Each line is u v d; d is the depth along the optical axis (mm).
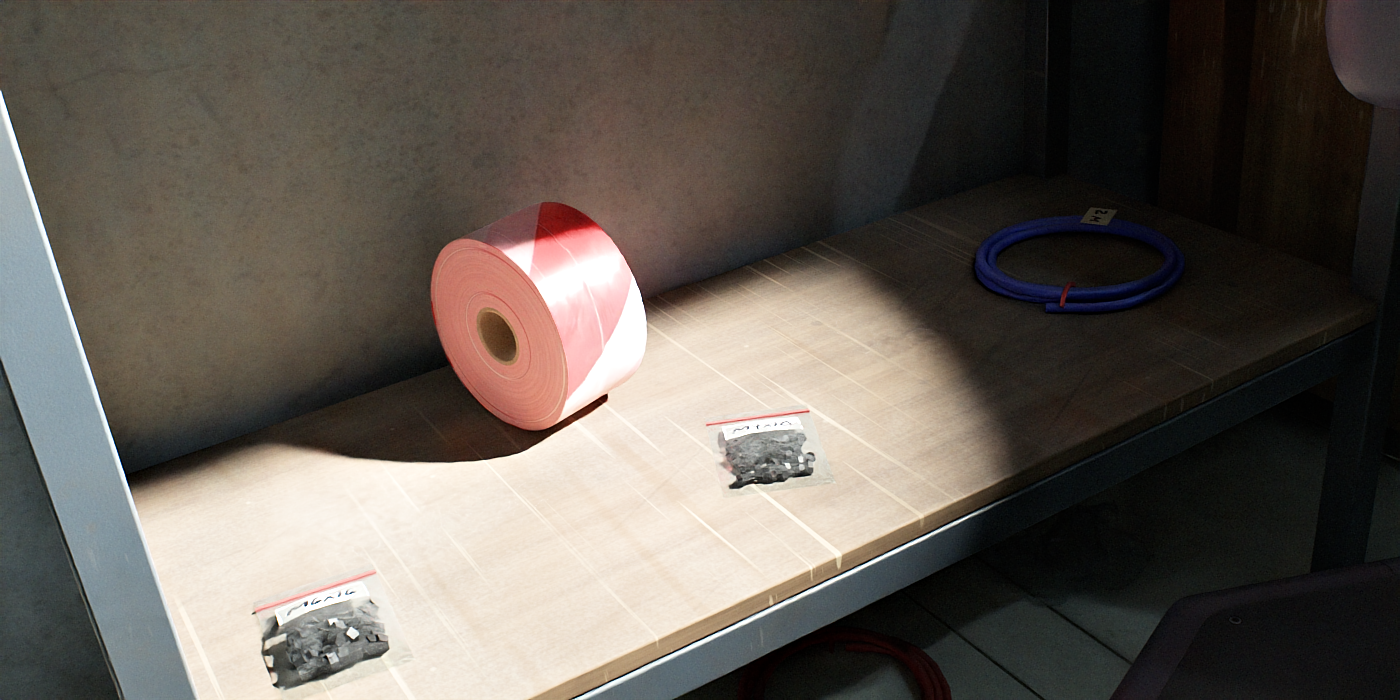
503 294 942
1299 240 1366
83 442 561
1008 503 894
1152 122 1459
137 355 979
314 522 909
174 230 962
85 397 555
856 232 1257
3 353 532
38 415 547
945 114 1301
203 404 1017
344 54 982
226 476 970
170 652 614
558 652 771
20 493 968
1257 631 817
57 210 916
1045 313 1084
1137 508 1368
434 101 1030
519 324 944
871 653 1213
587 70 1088
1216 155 1368
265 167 980
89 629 1031
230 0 928
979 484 882
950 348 1047
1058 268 1154
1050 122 1308
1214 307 1068
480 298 962
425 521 899
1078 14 1347
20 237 520
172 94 929
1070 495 927
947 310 1103
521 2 1039
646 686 781
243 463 984
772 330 1098
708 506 887
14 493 966
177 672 619
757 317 1121
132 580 593
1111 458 936
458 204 1070
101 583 586
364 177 1022
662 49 1117
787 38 1177
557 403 952
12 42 866
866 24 1216
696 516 878
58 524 567
